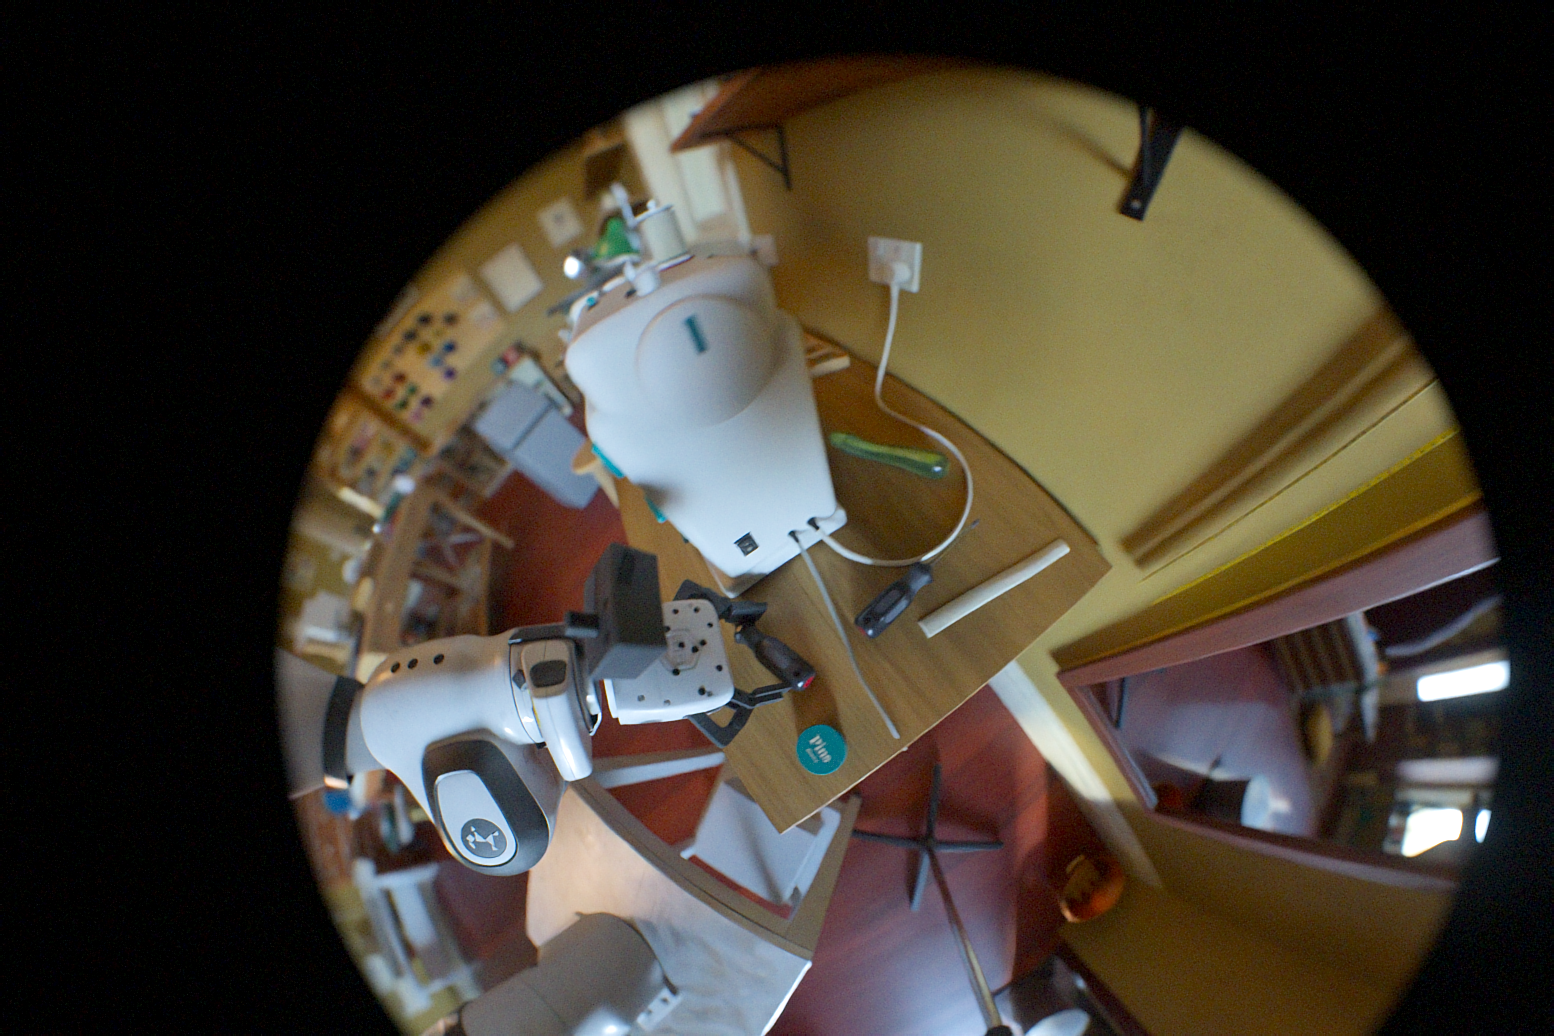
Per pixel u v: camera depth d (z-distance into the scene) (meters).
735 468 0.184
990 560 0.344
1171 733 0.404
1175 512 0.237
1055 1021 0.548
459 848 0.057
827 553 0.342
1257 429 0.108
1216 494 0.182
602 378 0.074
